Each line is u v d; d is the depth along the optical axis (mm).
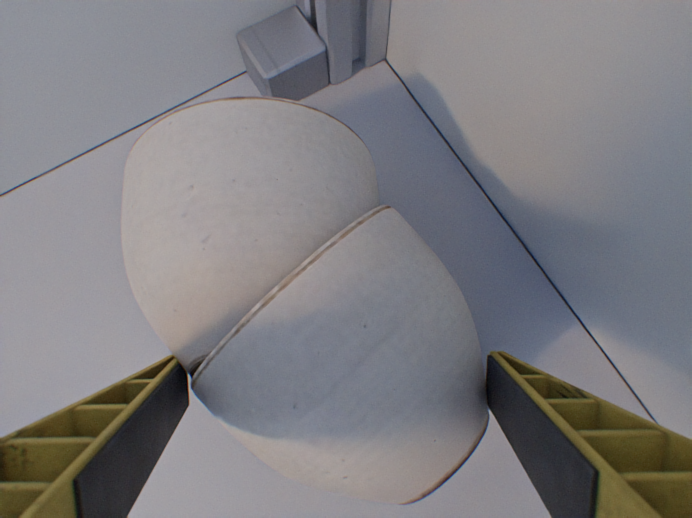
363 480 135
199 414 199
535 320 208
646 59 118
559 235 189
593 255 176
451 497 189
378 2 207
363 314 126
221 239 130
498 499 189
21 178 226
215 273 131
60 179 229
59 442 101
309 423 127
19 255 219
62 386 203
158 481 192
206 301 132
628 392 199
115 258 218
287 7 224
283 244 132
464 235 219
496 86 176
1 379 204
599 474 91
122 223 152
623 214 152
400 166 228
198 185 134
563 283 205
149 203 139
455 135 222
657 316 162
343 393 124
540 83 155
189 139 140
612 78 129
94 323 210
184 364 145
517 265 215
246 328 126
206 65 228
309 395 125
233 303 131
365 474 134
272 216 132
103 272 216
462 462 142
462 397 138
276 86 220
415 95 237
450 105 212
